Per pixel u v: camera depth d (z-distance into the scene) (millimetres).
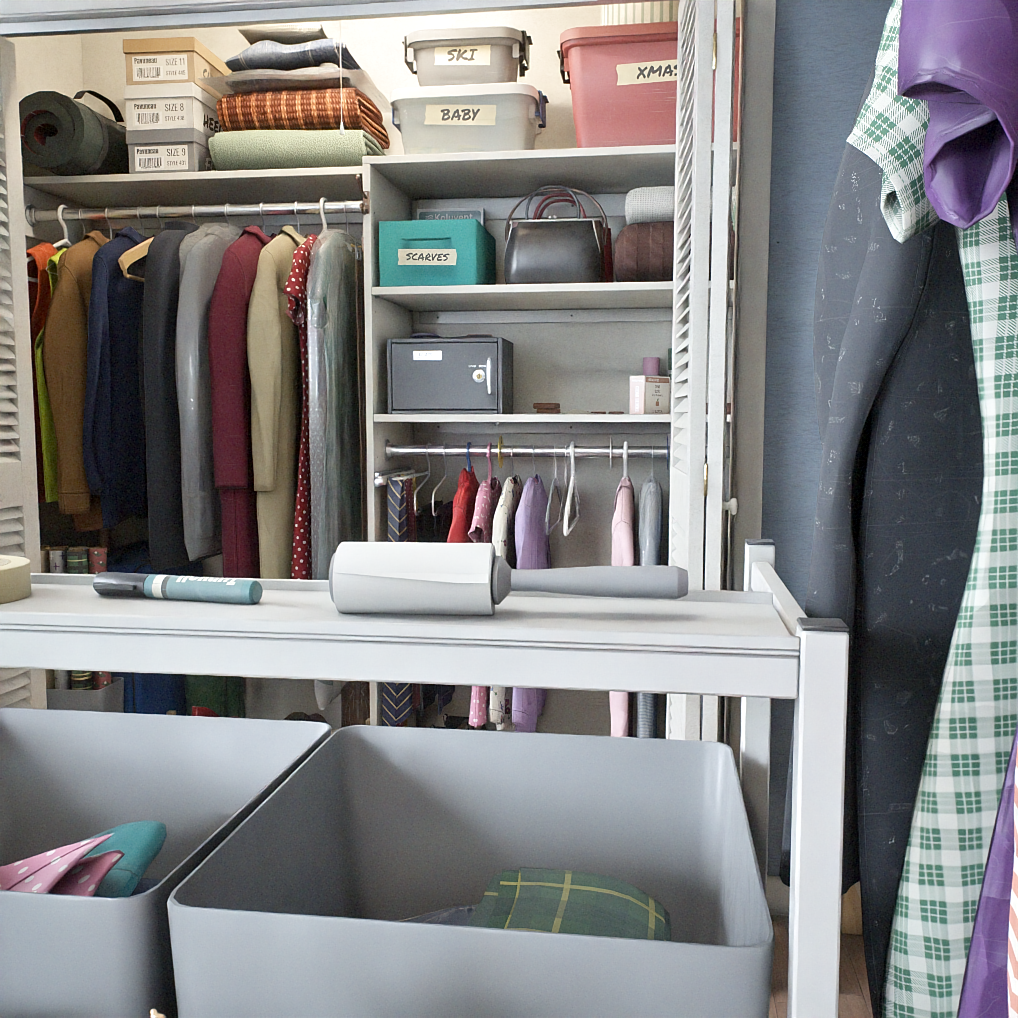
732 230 2532
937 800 610
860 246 731
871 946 748
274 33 2758
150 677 2916
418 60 2693
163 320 2597
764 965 597
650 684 579
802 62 2126
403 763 1007
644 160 2587
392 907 1016
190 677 3049
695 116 1812
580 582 648
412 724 3165
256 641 612
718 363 1835
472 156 2582
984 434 590
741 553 2229
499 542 2545
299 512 2615
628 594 648
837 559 690
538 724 3172
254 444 2605
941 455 716
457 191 2945
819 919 573
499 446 2742
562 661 585
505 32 2630
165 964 685
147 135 2814
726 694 574
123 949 657
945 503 725
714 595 710
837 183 754
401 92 2640
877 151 560
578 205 2634
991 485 590
